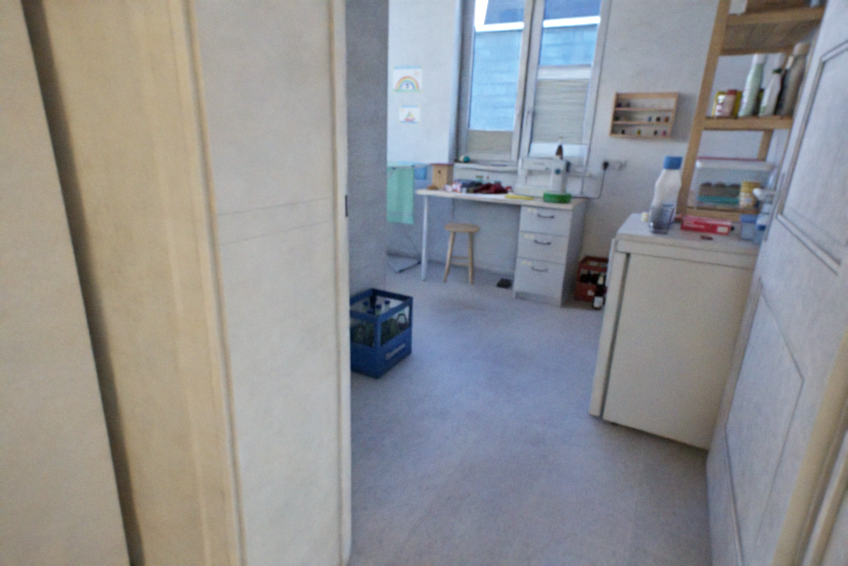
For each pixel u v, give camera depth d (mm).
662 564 1426
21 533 980
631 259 1854
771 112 2062
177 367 964
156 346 981
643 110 3396
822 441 821
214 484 982
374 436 1947
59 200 930
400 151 4422
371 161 2507
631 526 1556
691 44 3201
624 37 3367
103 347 1082
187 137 760
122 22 785
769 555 927
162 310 939
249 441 956
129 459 1155
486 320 3185
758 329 1420
